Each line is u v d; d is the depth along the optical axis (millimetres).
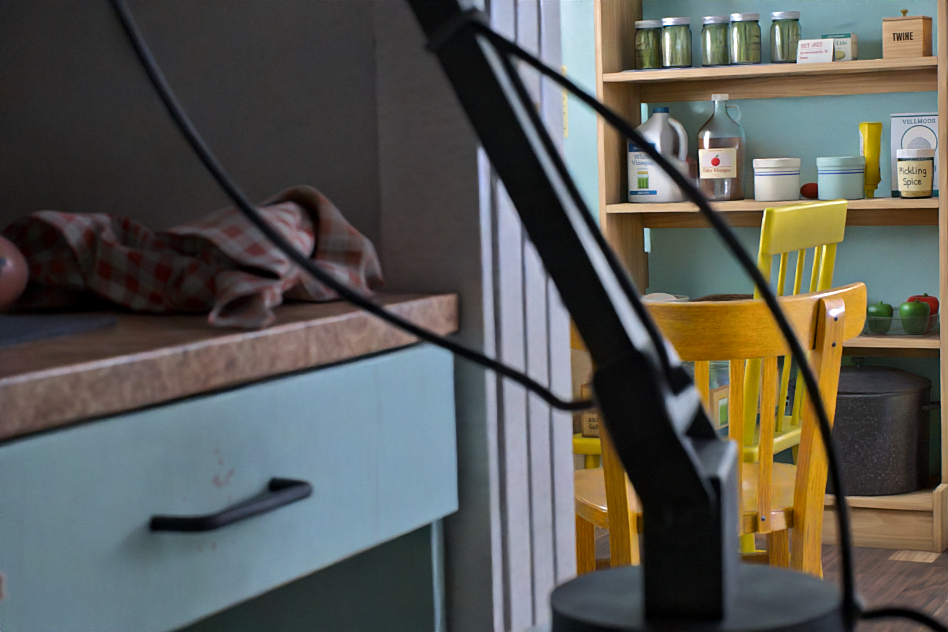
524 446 1373
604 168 4833
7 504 902
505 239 1340
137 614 996
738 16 4717
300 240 1248
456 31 761
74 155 1493
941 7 4413
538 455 1396
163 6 1441
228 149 1427
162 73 1447
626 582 807
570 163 5200
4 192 1528
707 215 700
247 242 1182
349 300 820
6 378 899
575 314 762
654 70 4787
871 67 4500
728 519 755
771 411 2664
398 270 1353
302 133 1396
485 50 760
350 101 1375
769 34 4911
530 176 760
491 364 787
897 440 4536
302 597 1391
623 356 755
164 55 1445
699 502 728
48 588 930
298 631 1395
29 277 1278
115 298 1257
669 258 5096
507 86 768
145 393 997
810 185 4755
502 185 763
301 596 1391
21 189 1520
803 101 4888
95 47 1473
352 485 1200
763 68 4619
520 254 1363
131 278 1258
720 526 734
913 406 4551
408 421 1267
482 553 1344
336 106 1381
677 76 4721
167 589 1020
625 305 779
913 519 4469
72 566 947
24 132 1513
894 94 4781
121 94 1467
